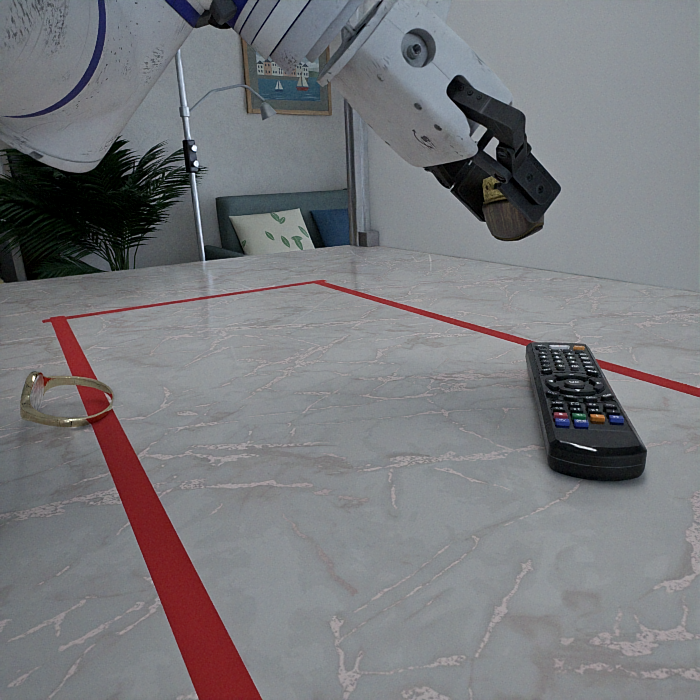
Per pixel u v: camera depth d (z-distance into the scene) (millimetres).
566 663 198
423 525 278
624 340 557
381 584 240
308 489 315
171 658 207
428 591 235
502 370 488
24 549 273
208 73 2871
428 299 772
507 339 576
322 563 254
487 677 194
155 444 377
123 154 2381
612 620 216
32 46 222
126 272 1119
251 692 192
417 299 775
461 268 1006
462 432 376
